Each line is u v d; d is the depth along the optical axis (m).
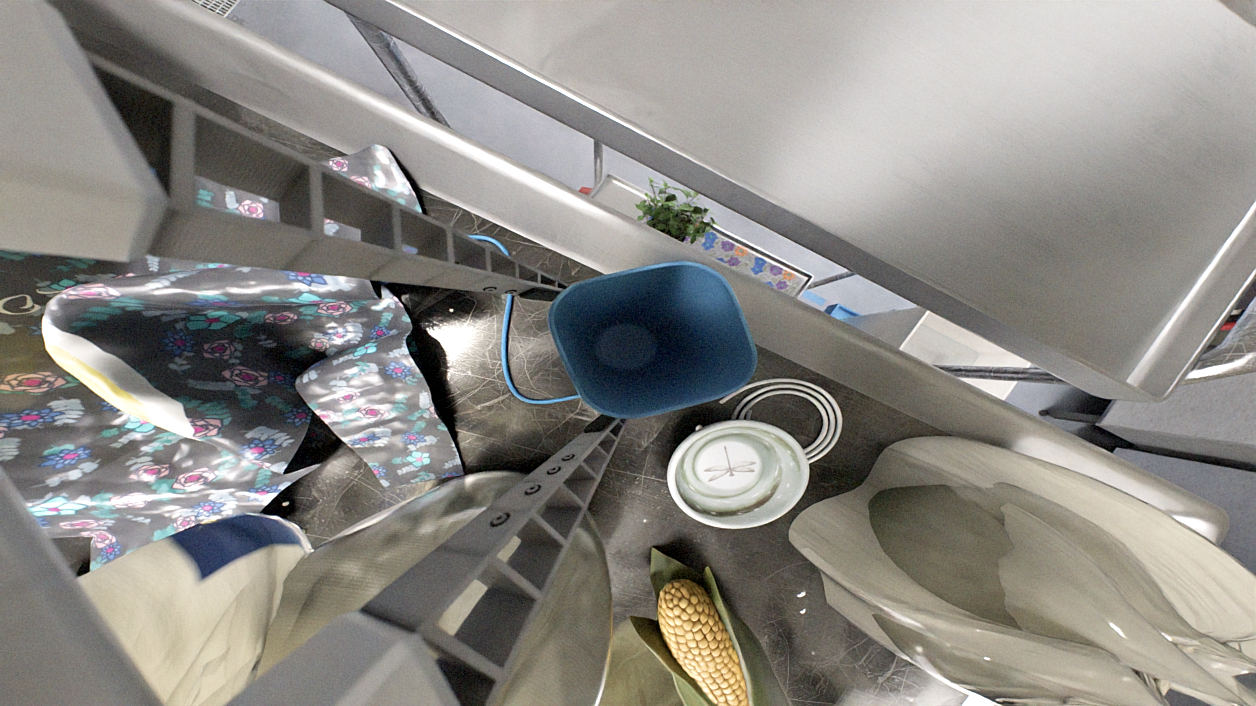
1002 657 0.121
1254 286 0.865
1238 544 0.780
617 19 0.192
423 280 0.055
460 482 0.141
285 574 0.084
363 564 0.089
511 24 0.186
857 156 0.211
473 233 0.174
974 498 0.152
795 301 0.158
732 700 0.135
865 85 0.209
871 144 0.211
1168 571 0.130
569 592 0.105
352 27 0.912
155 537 0.143
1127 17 0.227
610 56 0.193
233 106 0.161
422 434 0.169
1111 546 0.134
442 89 0.941
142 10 0.134
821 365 0.190
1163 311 0.239
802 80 0.205
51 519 0.129
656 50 0.195
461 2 0.183
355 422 0.154
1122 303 0.236
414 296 0.172
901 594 0.142
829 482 0.199
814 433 0.197
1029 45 0.220
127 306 0.097
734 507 0.178
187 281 0.095
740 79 0.201
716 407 0.190
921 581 0.148
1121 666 0.105
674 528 0.190
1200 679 0.097
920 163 0.215
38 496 0.124
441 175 0.160
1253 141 0.242
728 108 0.201
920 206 0.217
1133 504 0.147
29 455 0.129
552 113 0.194
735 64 0.200
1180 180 0.236
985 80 0.218
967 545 0.144
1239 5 0.234
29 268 0.133
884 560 0.161
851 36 0.207
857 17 0.207
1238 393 0.843
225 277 0.099
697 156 0.182
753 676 0.143
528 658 0.089
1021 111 0.221
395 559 0.093
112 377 0.098
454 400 0.176
